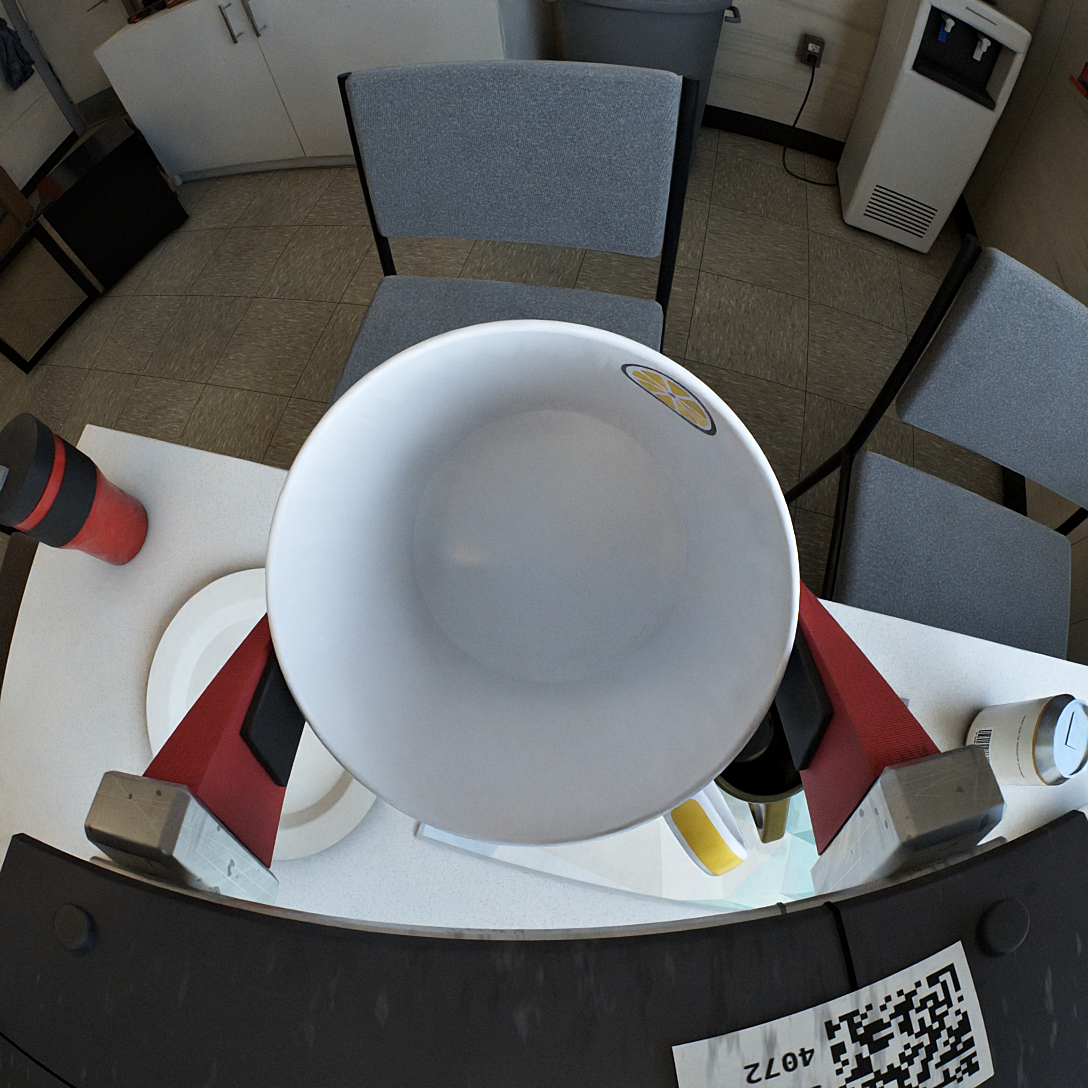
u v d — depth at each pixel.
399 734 0.106
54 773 0.407
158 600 0.454
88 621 0.453
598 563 0.163
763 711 0.082
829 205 1.499
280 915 0.054
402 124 0.620
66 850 0.382
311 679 0.092
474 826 0.089
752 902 0.354
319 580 0.103
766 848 0.366
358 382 0.082
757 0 1.072
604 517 0.162
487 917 0.366
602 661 0.163
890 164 1.169
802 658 0.082
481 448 0.161
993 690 0.384
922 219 1.291
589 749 0.117
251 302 1.498
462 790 0.099
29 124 1.780
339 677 0.101
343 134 1.486
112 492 0.423
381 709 0.108
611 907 0.364
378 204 0.748
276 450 1.335
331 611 0.107
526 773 0.110
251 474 0.484
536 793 0.102
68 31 1.378
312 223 1.584
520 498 0.163
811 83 1.203
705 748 0.091
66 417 1.453
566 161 0.644
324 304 1.465
